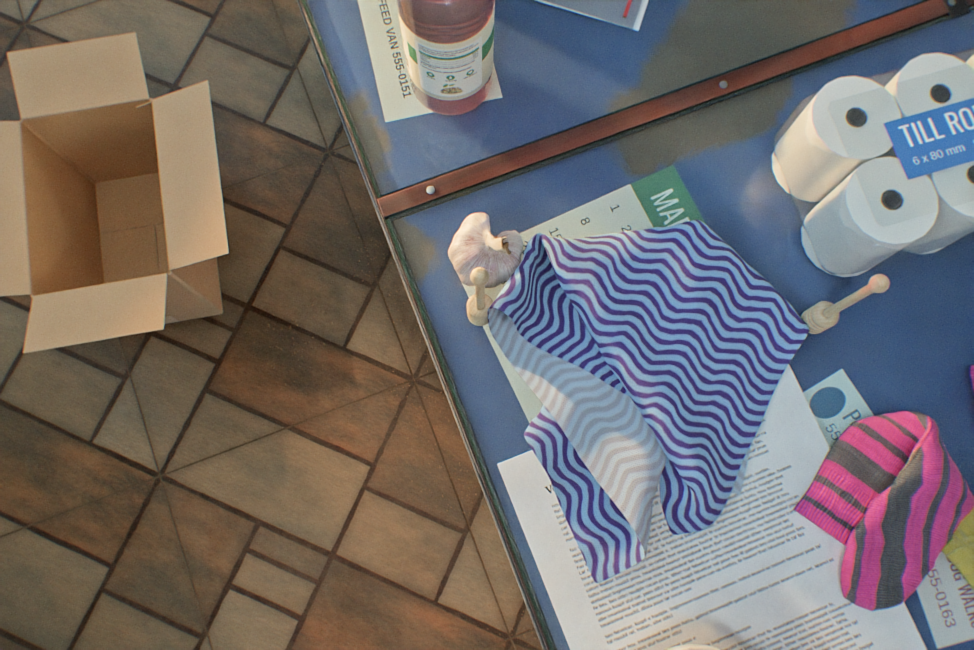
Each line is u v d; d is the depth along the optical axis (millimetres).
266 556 1471
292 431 1519
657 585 580
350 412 1528
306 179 1627
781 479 597
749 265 616
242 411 1527
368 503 1492
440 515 1488
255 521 1484
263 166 1632
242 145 1642
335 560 1470
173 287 1365
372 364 1547
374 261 1591
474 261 592
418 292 626
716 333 606
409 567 1468
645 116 658
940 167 562
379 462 1508
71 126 1402
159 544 1474
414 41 563
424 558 1472
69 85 1355
